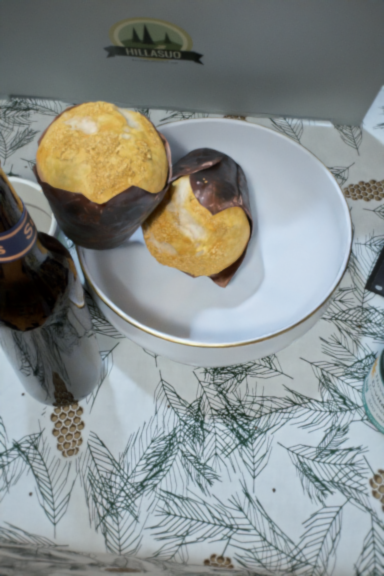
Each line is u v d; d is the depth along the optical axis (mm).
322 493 432
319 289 486
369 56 470
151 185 399
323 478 438
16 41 499
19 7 450
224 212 448
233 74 519
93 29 470
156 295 503
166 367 482
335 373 480
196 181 450
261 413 463
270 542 416
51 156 390
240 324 489
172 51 491
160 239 463
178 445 451
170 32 463
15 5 448
